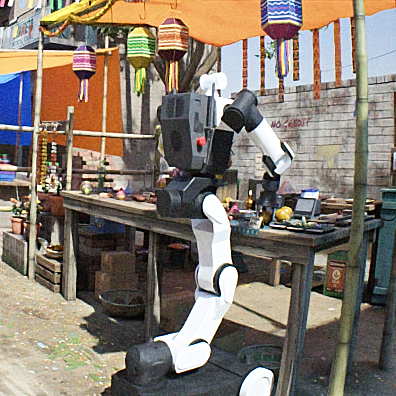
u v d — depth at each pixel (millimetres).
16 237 4554
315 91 4289
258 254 2067
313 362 2282
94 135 5771
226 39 5125
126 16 4529
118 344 2765
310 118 5681
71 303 3577
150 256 2805
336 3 3472
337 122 5312
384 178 4636
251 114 1917
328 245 2065
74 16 3868
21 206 4914
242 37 5016
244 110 1889
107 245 4074
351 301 1578
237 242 2192
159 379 1834
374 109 4866
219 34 4947
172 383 1870
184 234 2530
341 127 5252
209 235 2059
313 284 3840
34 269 4208
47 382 2183
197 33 5129
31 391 2056
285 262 4942
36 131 4330
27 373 2267
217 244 2064
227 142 2042
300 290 1853
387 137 4670
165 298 3123
